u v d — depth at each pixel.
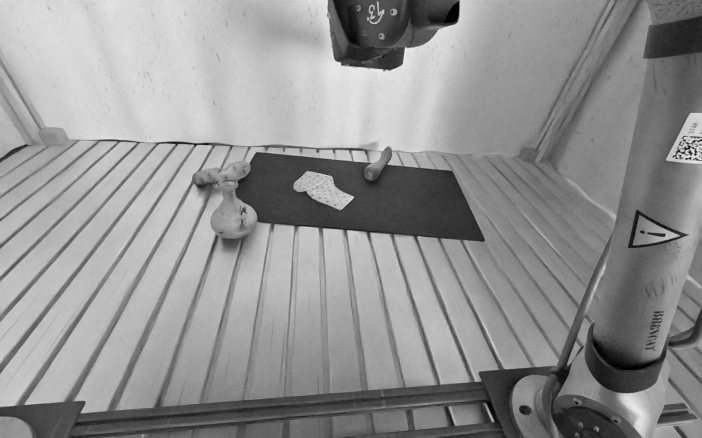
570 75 0.852
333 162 0.846
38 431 0.301
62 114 0.771
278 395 0.371
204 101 0.802
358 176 0.799
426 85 0.824
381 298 0.514
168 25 0.680
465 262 0.585
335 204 0.683
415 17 0.276
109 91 0.757
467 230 0.661
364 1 0.295
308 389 0.380
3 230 0.538
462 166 0.908
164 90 0.773
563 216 0.746
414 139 0.924
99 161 0.742
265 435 0.338
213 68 0.747
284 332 0.437
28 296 0.443
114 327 0.431
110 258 0.512
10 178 0.657
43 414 0.312
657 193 0.195
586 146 0.852
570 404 0.268
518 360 0.437
